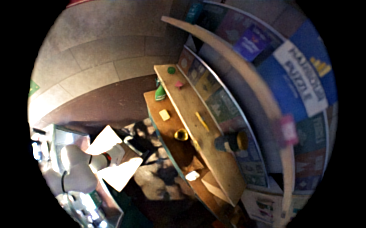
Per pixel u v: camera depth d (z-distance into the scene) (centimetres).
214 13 15.5
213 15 16.4
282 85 7.5
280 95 8.4
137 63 38.2
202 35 11.6
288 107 7.1
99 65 22.4
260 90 7.8
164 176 97.9
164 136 54.7
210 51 31.6
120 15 10.9
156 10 16.2
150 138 121.0
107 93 40.3
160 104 65.7
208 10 16.1
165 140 53.6
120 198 39.2
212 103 37.7
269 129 19.6
